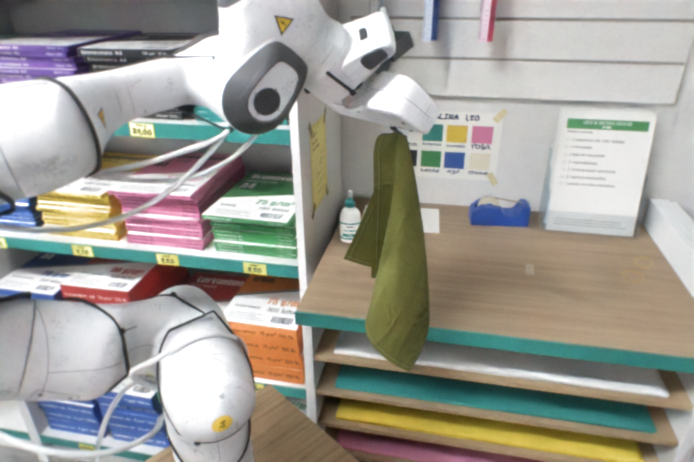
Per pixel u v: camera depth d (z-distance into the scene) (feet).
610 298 3.460
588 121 4.046
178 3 4.483
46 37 4.000
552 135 4.394
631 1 3.784
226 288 5.272
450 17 4.100
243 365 2.004
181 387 1.862
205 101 2.042
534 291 3.541
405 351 2.947
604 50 3.964
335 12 4.152
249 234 4.025
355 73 2.049
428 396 3.639
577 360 3.484
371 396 3.678
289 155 4.930
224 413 1.859
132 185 4.037
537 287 3.585
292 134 3.449
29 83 1.617
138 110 2.029
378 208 2.862
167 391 1.902
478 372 3.431
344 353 3.580
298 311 3.349
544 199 4.663
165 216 4.109
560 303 3.412
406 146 2.554
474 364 3.456
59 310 1.829
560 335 3.115
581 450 3.590
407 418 3.856
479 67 4.202
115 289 4.552
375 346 2.895
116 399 2.210
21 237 4.418
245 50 1.818
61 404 5.474
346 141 4.791
